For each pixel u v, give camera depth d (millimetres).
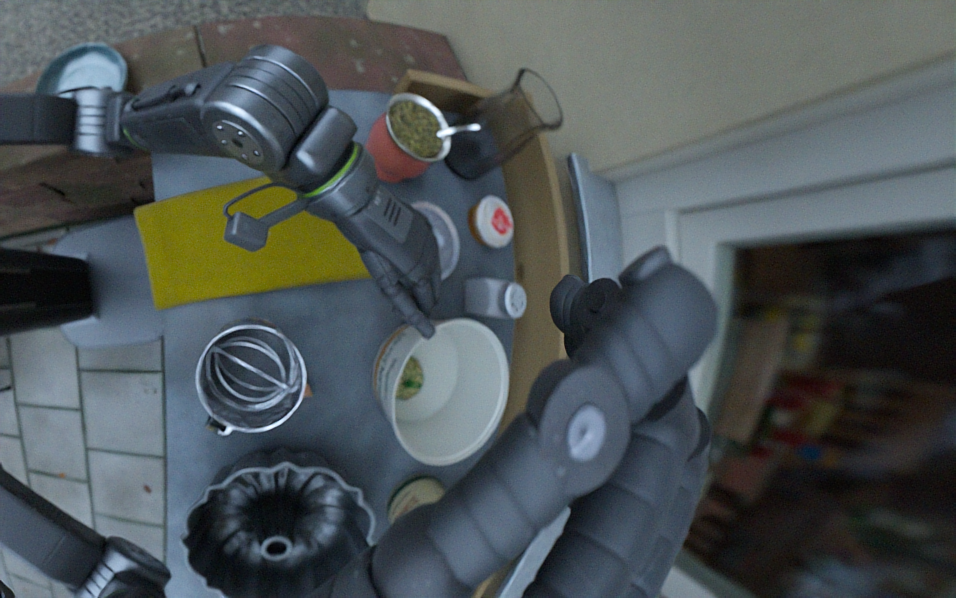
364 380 372
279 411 340
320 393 399
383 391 313
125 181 953
